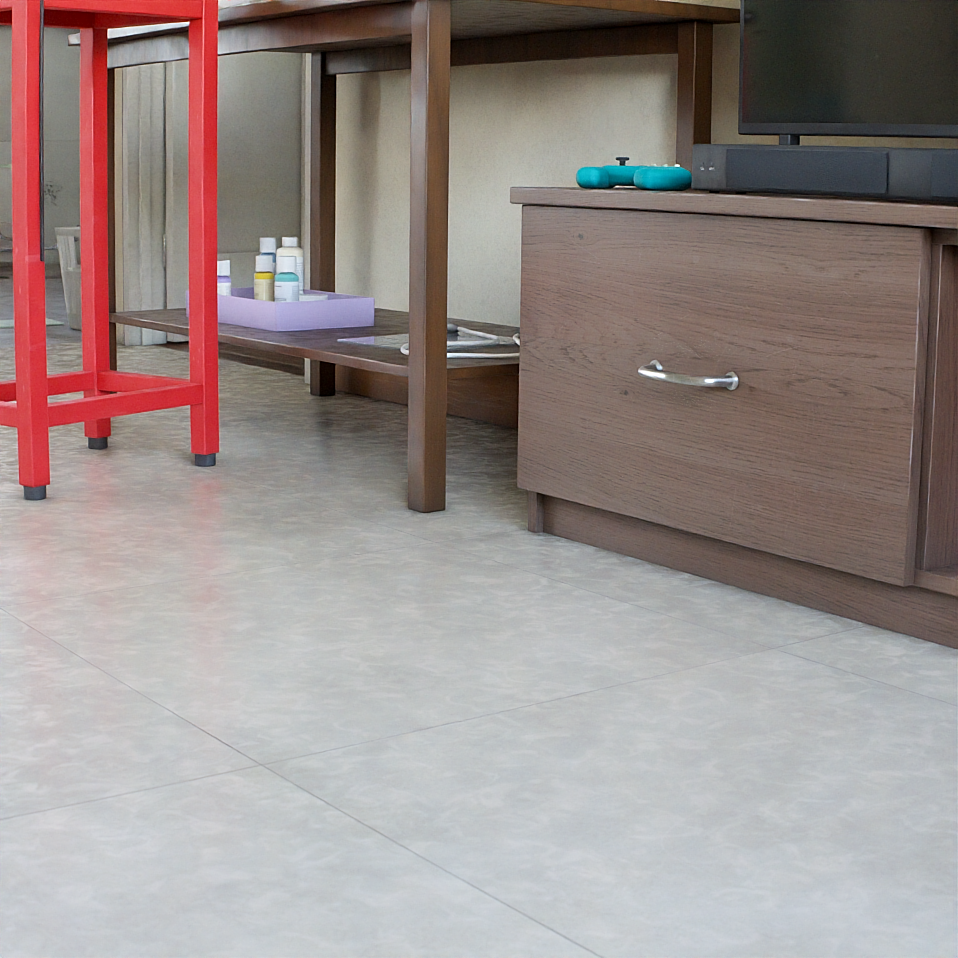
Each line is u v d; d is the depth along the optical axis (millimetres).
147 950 1047
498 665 1680
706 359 1957
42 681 1595
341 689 1595
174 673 1632
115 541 2192
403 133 3370
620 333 2071
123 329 4505
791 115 2148
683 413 1997
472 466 2768
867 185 1767
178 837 1232
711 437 1964
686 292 1972
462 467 2758
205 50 2607
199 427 2721
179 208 4463
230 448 2909
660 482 2041
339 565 2083
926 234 1693
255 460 2797
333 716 1516
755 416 1903
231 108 4526
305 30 2540
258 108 4577
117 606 1873
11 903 1106
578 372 2143
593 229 2091
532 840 1242
